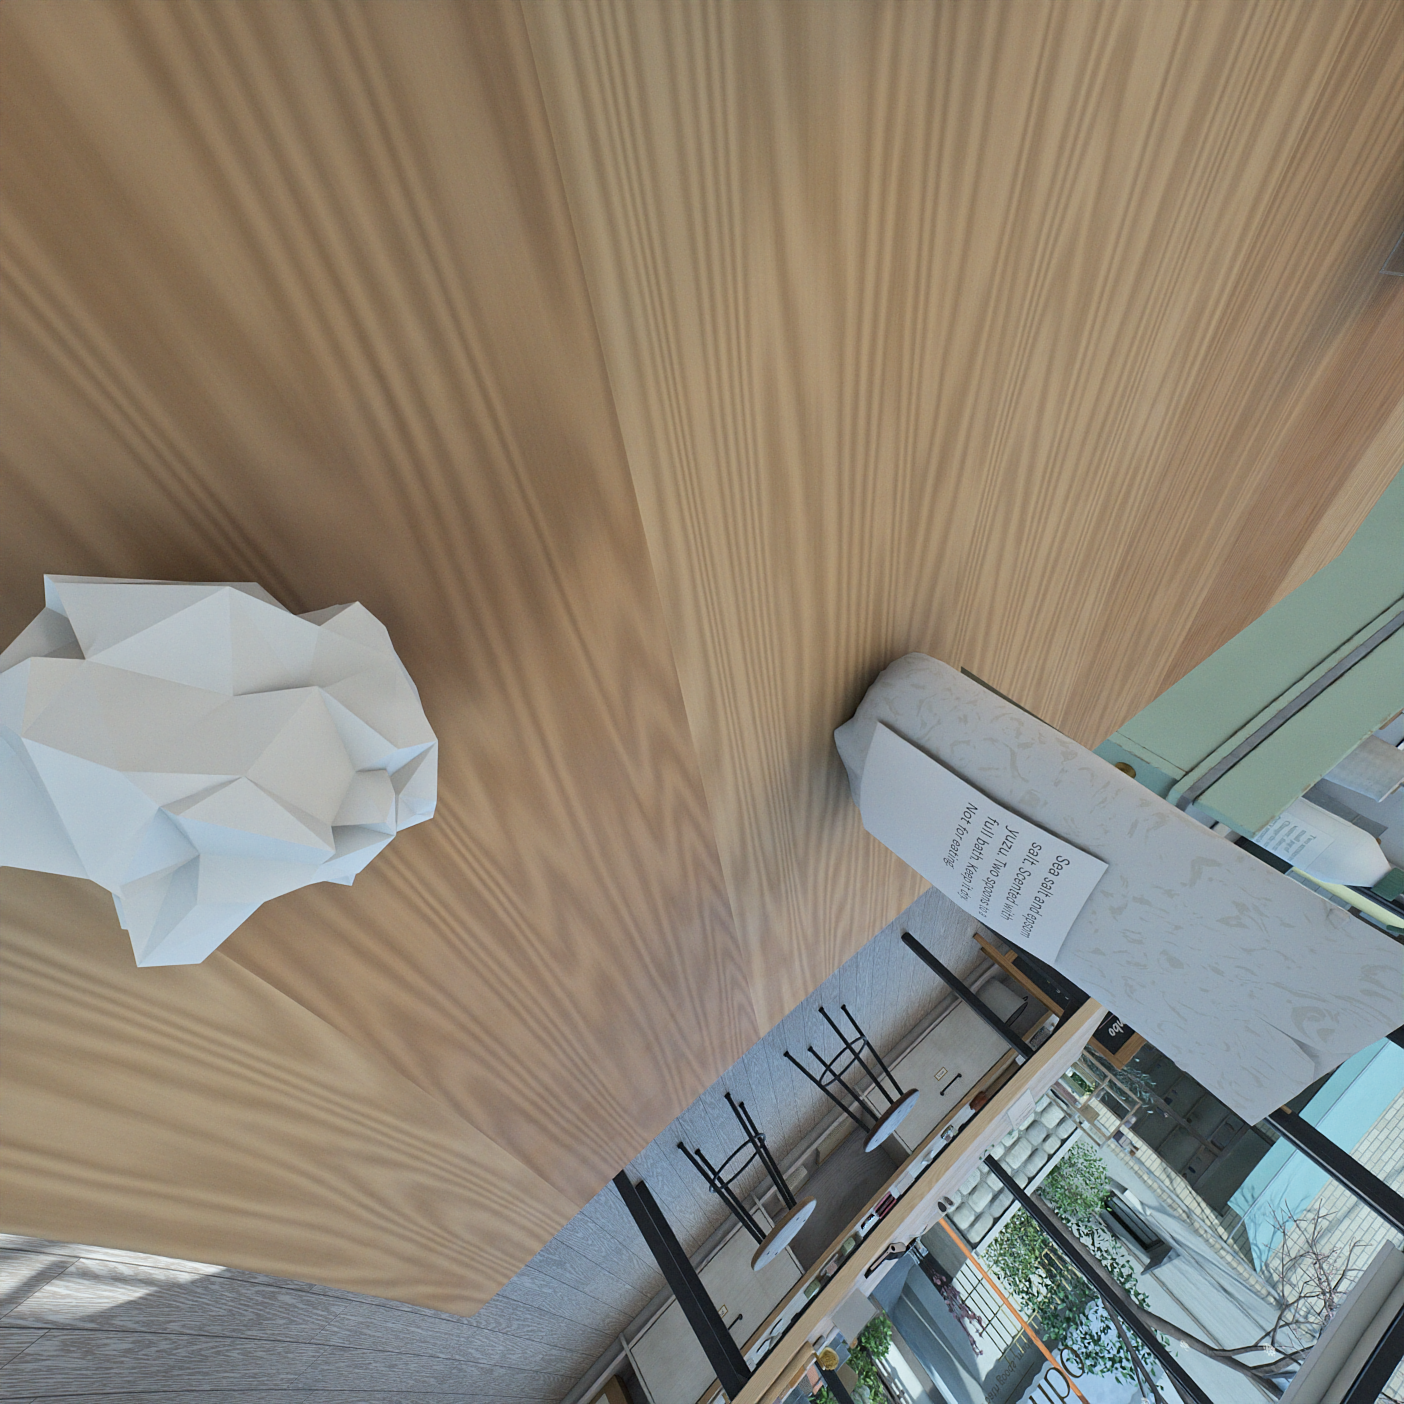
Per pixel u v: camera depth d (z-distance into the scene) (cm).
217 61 9.6
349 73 10.2
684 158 13.2
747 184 14.1
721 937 31.9
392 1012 21.0
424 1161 26.6
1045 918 24.2
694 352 15.3
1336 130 25.5
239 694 10.3
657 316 14.4
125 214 9.7
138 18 9.1
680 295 14.4
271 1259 24.0
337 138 10.4
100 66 9.1
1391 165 29.0
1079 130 18.6
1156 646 46.7
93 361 10.2
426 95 10.8
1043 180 18.8
